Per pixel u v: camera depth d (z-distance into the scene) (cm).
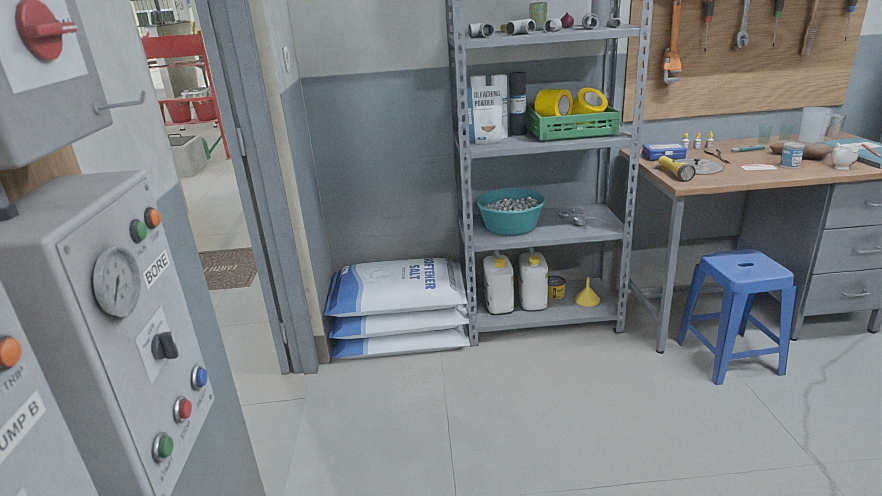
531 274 250.2
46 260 50.3
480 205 239.8
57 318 52.8
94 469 60.9
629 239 236.3
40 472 46.2
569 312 256.6
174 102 560.0
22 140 49.2
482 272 280.3
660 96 247.6
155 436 65.4
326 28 227.6
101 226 58.1
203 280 115.6
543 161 257.9
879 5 238.7
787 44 241.8
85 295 54.4
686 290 259.2
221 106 193.7
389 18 227.6
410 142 249.9
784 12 236.1
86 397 56.8
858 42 244.7
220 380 120.1
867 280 228.8
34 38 50.8
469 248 233.3
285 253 218.1
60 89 55.2
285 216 211.7
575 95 246.0
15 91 48.8
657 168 226.2
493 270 250.1
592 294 261.0
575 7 230.7
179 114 566.3
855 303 233.3
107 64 85.9
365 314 239.9
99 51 84.0
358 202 260.1
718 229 272.1
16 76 49.1
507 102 245.3
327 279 260.0
